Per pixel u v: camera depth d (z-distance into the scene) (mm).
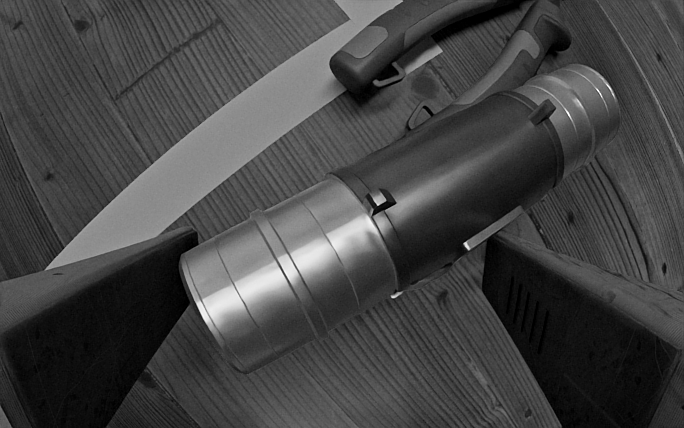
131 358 61
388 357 184
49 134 169
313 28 177
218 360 179
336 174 86
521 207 91
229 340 71
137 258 69
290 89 177
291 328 76
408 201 80
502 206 87
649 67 192
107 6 169
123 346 59
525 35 162
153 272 73
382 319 184
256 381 181
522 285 73
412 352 185
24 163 168
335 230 78
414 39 156
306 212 80
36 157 169
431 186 81
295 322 75
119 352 57
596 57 189
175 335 177
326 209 80
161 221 175
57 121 169
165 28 172
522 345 70
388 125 181
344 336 183
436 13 155
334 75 163
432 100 182
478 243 87
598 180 190
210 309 71
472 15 171
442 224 81
